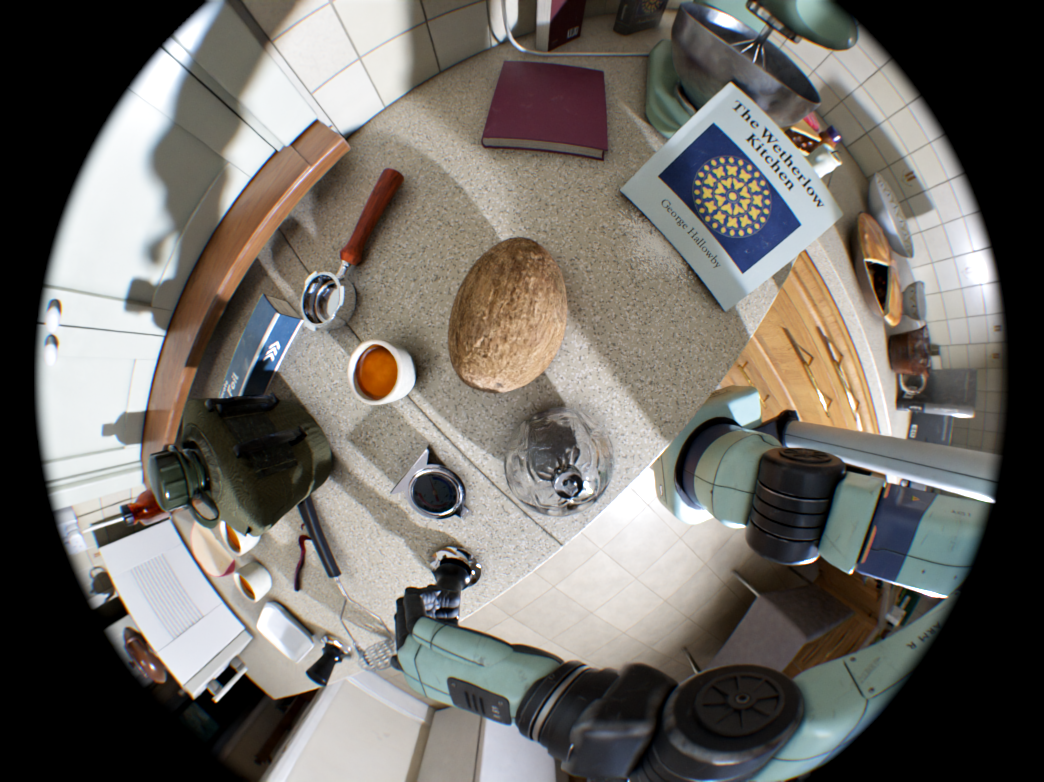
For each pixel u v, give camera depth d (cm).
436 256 30.4
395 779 45.3
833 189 30.1
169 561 22.6
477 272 21.7
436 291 30.4
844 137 27.4
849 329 33.7
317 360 30.5
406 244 30.4
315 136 23.3
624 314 30.4
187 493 11.4
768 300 30.3
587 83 27.9
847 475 17.7
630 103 30.2
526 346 21.3
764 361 72.3
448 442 30.6
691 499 40.7
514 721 9.3
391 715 98.0
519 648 12.6
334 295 29.4
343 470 30.6
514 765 66.9
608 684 9.0
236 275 24.6
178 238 17.7
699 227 26.2
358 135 30.3
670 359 30.4
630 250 30.3
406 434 30.5
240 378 25.7
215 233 23.0
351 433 30.5
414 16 17.0
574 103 27.9
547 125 28.0
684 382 30.4
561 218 30.3
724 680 6.6
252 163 21.0
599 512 30.6
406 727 94.4
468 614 30.7
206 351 30.5
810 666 62.6
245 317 30.5
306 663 31.0
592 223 30.3
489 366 21.3
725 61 13.4
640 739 5.3
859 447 22.8
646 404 30.5
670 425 30.5
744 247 24.4
